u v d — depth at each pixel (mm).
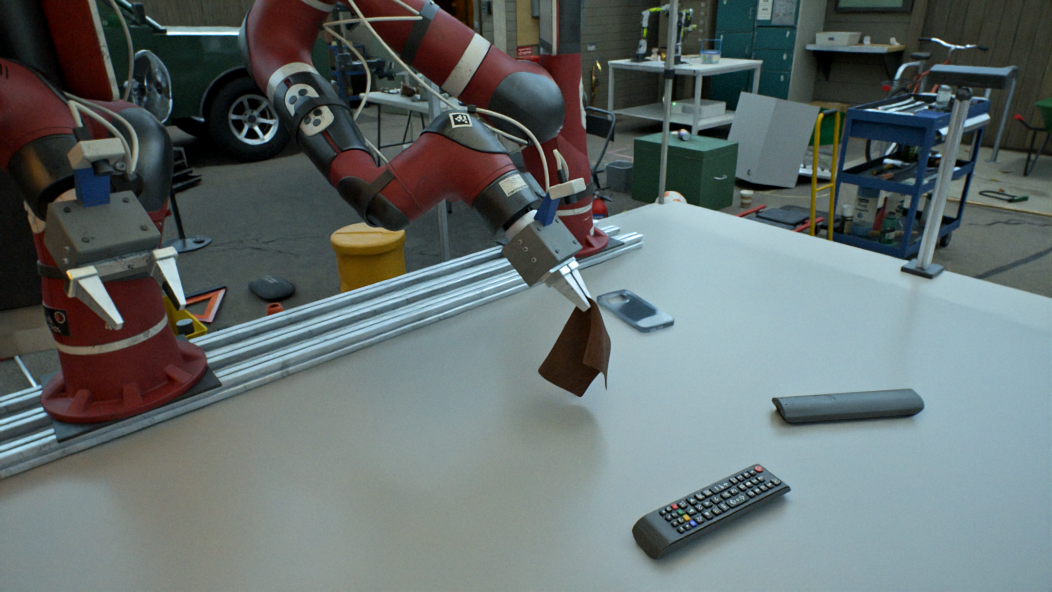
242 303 3450
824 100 7267
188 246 4202
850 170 3695
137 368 891
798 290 1271
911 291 1255
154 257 668
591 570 667
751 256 1437
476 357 1064
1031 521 715
